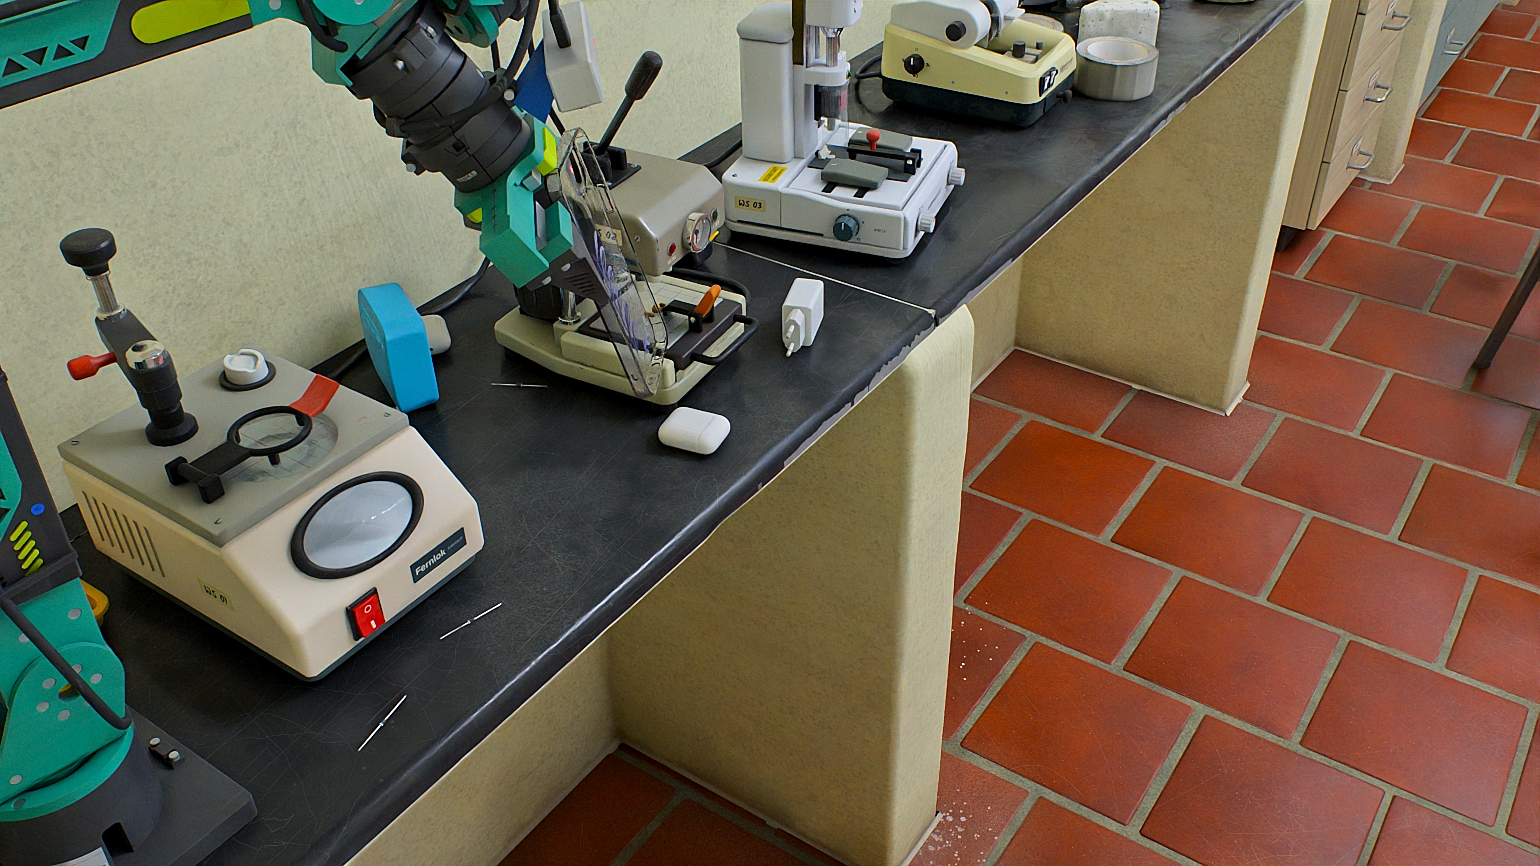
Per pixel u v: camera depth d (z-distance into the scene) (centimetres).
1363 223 316.4
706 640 166.7
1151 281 248.7
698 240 112.1
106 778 74.2
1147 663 201.4
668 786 183.7
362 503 91.0
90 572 99.6
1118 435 248.7
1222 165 229.8
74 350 102.0
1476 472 238.7
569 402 117.0
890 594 142.7
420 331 111.6
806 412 115.3
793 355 122.8
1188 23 194.0
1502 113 368.4
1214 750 187.7
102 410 105.6
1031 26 169.4
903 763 159.7
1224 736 189.8
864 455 134.6
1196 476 238.4
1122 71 168.2
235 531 85.7
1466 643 204.1
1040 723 192.1
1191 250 241.0
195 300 109.5
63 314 100.3
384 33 71.0
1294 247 307.3
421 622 94.8
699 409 115.9
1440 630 206.4
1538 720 191.6
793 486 143.3
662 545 101.5
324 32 67.3
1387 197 327.4
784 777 172.0
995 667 201.1
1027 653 203.5
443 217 129.6
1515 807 179.2
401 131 73.7
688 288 122.3
